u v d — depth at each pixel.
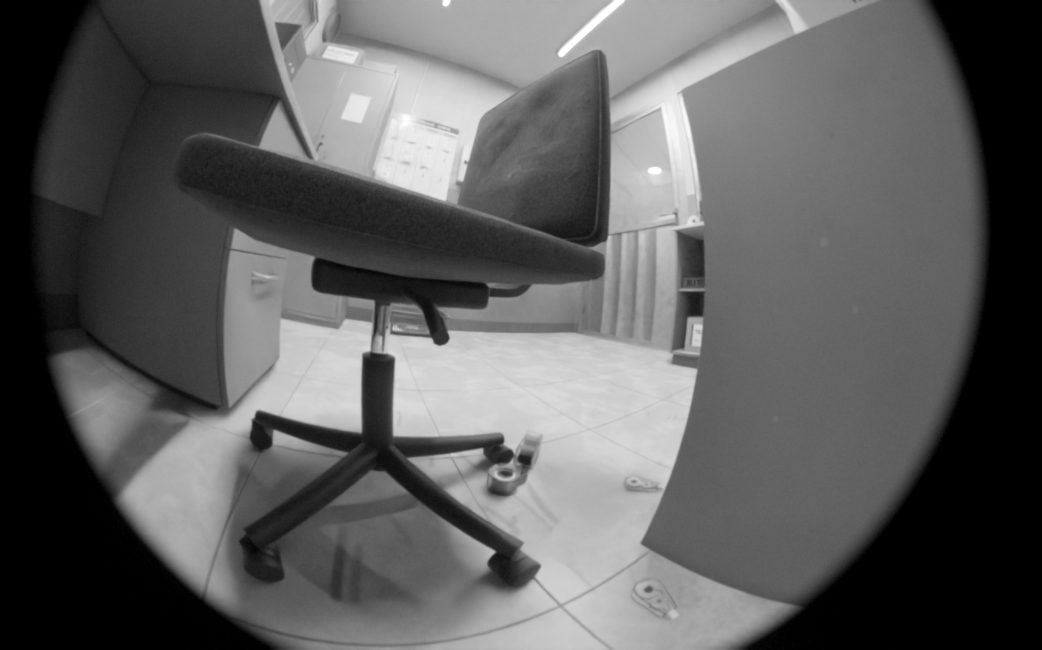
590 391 0.931
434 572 0.140
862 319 0.089
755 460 0.135
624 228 2.263
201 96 0.308
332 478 0.199
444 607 0.083
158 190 0.247
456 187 2.240
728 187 0.260
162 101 0.235
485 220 0.208
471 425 0.609
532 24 1.872
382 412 0.307
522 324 2.334
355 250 0.170
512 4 1.684
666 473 0.358
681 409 0.676
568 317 2.576
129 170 0.183
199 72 0.263
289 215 0.122
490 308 2.221
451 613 0.075
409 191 0.188
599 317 2.328
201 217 0.314
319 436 0.284
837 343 0.108
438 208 0.181
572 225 0.393
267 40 0.264
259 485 0.166
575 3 1.597
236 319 0.370
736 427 0.175
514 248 0.222
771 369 0.167
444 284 0.335
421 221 0.171
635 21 1.634
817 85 0.140
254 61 0.300
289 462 0.258
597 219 0.366
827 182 0.143
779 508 0.073
